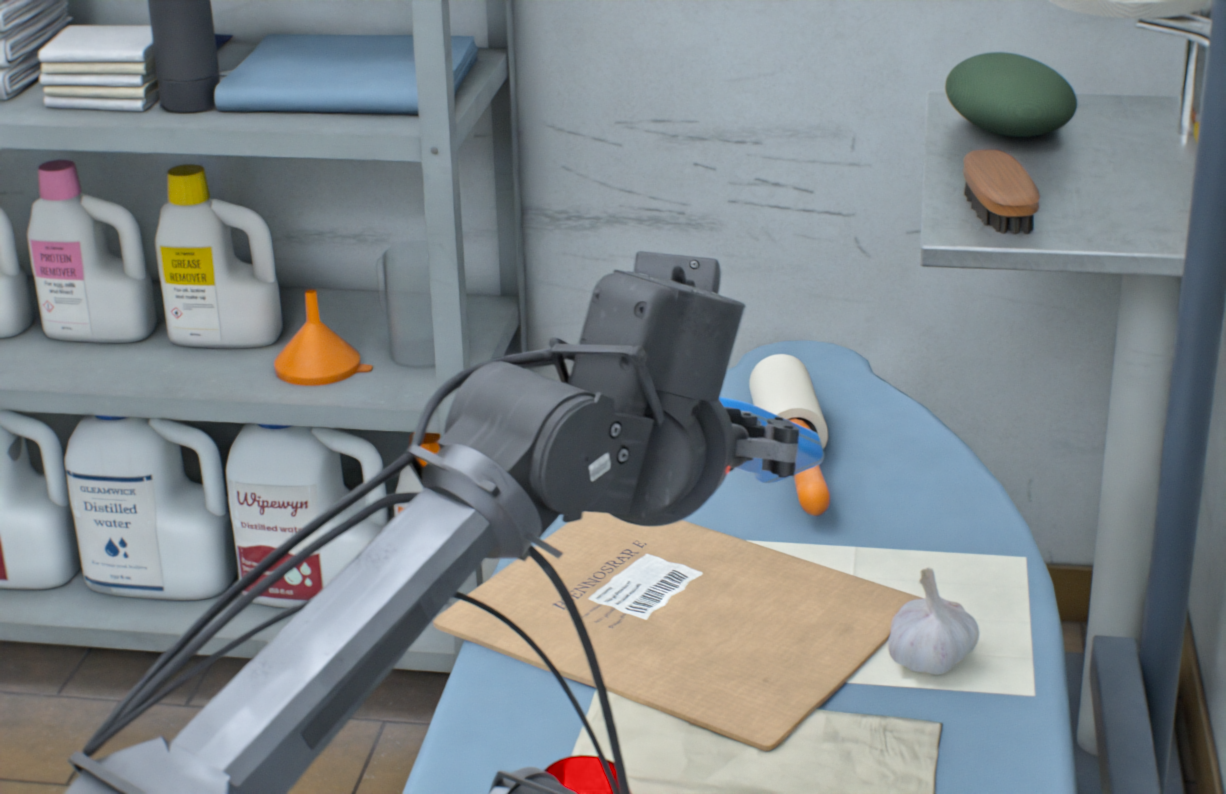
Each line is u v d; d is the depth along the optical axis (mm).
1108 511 2487
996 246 2094
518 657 1342
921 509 1517
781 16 2708
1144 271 2073
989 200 2121
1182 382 1422
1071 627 3029
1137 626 2552
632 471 870
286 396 2637
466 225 2920
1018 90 2323
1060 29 2655
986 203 2129
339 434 2791
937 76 2710
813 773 1219
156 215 2994
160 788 737
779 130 2780
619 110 2804
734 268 2882
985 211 2141
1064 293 2818
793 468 1008
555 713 1286
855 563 1447
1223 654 2562
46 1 2677
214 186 2957
